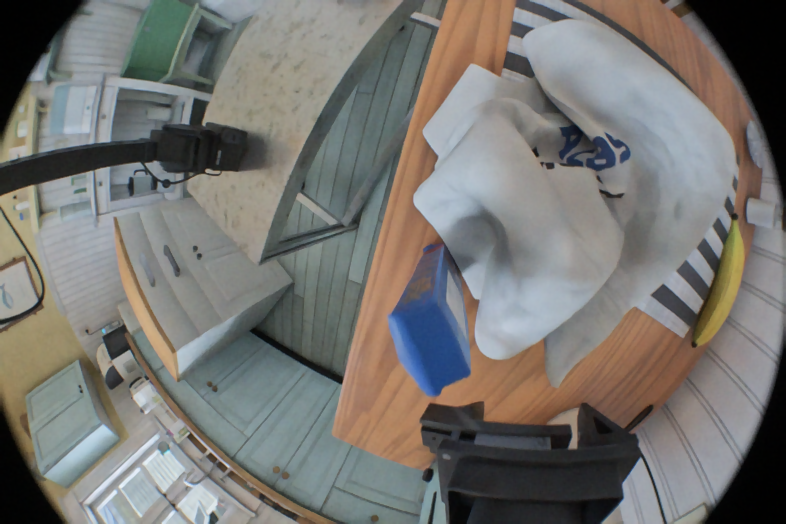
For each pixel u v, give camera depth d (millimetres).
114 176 698
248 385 1041
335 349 1316
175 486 550
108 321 869
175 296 627
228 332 942
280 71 281
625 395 144
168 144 195
